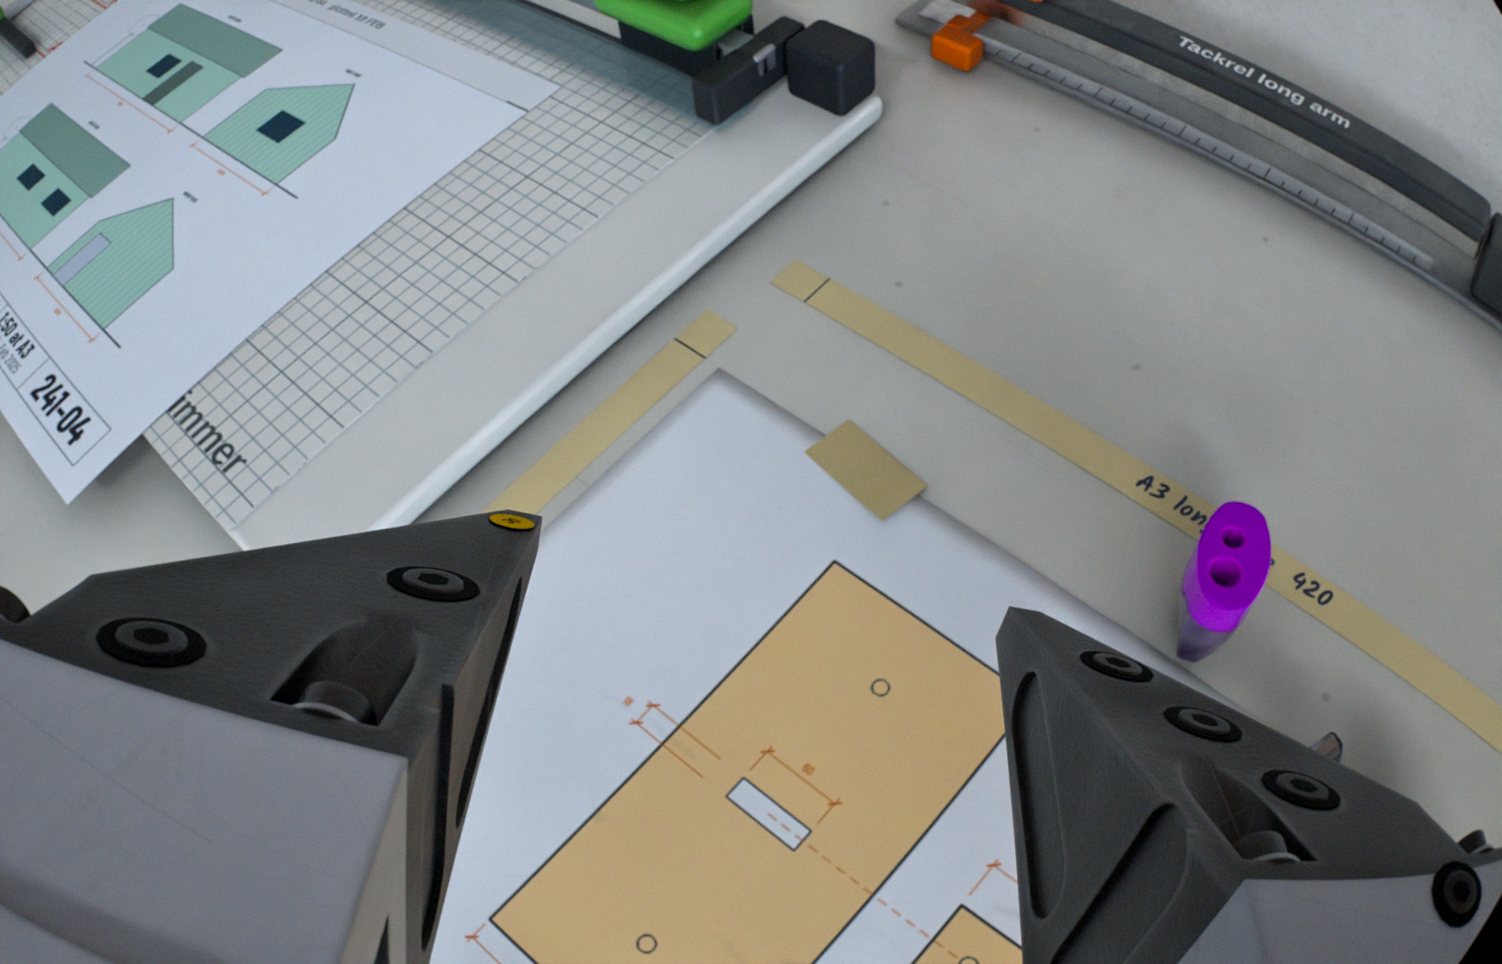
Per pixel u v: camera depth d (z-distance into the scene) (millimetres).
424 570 102
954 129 569
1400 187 468
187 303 520
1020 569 423
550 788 391
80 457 471
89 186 591
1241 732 102
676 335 504
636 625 425
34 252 564
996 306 498
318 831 59
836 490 451
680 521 449
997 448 455
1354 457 435
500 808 387
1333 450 439
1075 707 107
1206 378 466
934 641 410
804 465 459
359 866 58
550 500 461
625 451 471
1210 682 389
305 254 529
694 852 373
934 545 432
